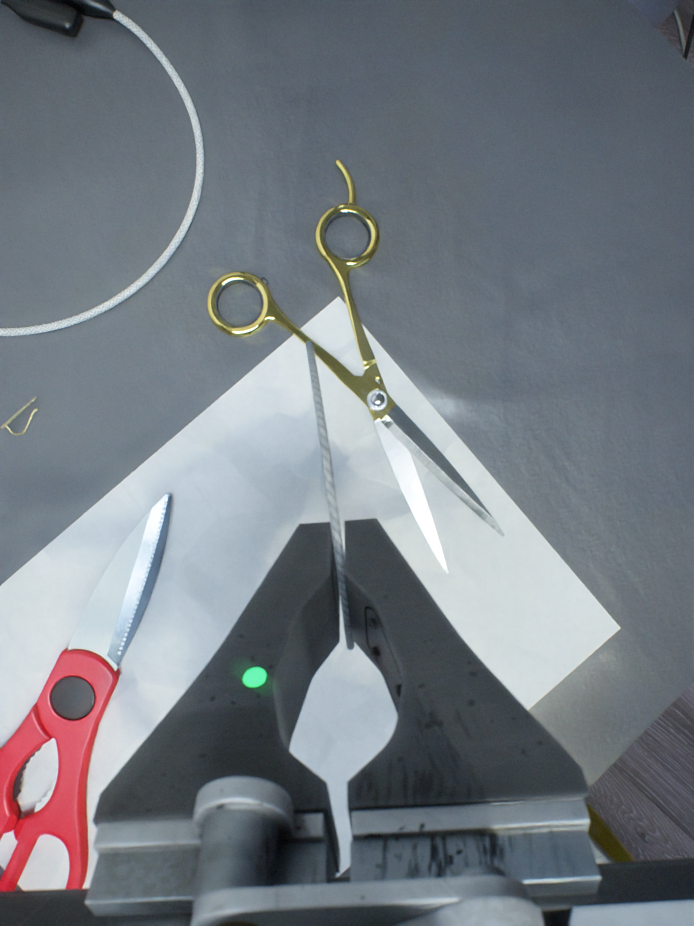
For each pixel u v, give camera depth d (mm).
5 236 303
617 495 315
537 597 314
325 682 310
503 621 313
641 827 1062
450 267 311
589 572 315
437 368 311
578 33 313
